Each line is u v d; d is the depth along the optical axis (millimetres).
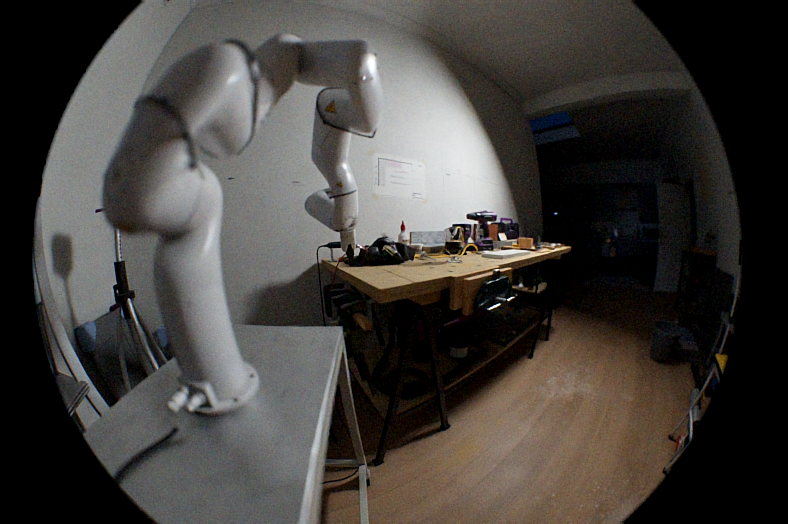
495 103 1843
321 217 487
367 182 1189
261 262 942
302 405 199
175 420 107
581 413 590
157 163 79
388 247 779
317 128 352
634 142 1831
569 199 4248
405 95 1255
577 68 1080
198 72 72
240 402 174
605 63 719
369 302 473
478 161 1686
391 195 1275
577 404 664
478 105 1676
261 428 150
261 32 668
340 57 193
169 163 88
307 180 1018
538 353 1281
